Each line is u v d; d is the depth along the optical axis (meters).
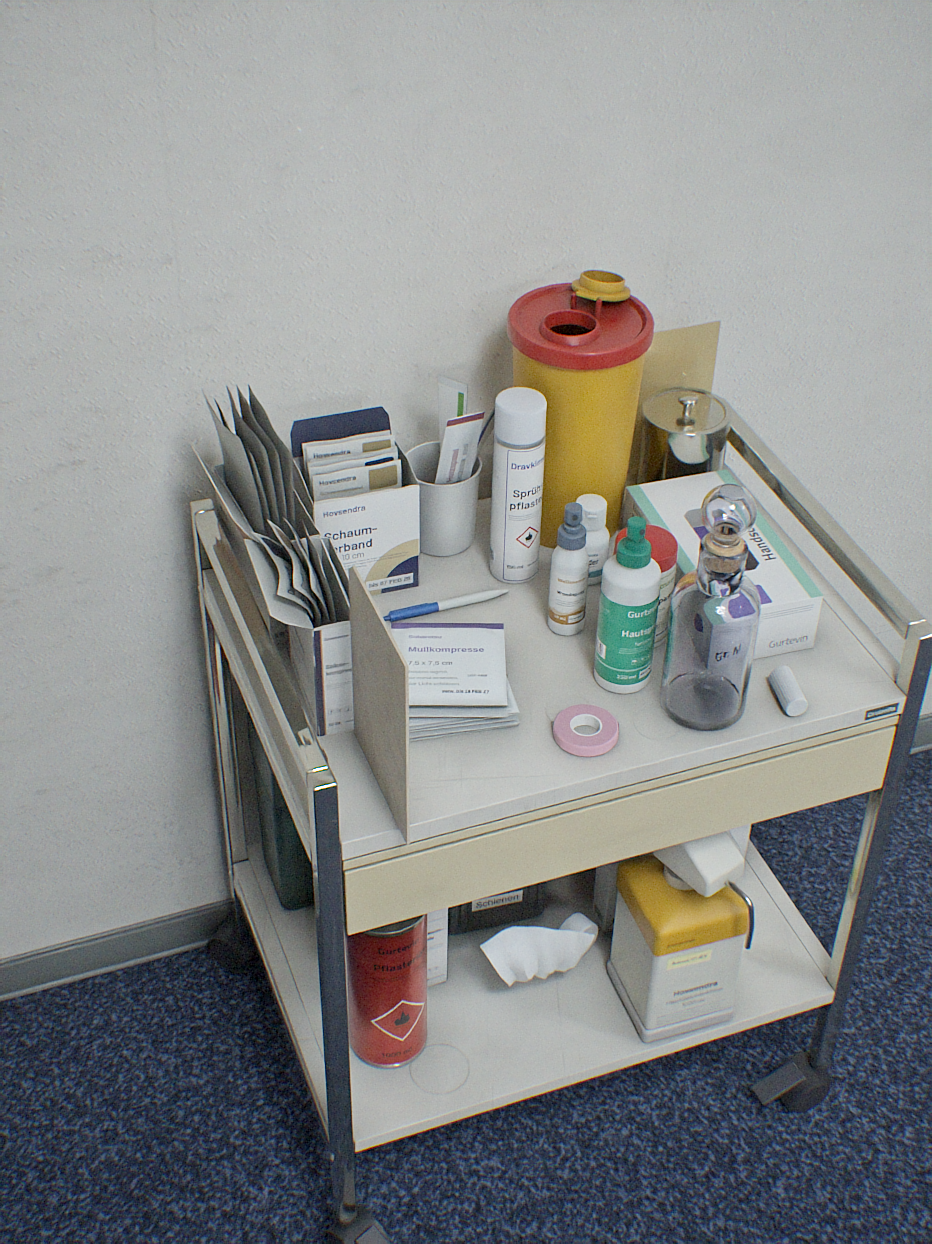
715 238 1.838
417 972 1.744
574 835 1.577
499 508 1.699
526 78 1.643
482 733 1.578
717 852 1.723
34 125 1.500
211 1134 1.998
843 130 1.813
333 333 1.739
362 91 1.591
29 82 1.476
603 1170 1.970
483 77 1.626
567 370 1.646
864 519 2.193
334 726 1.569
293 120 1.584
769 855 2.356
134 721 1.959
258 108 1.564
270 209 1.630
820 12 1.715
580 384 1.654
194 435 1.754
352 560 1.698
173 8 1.481
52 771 1.961
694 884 1.726
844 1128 2.019
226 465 1.679
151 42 1.493
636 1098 2.046
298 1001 1.889
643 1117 2.026
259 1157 1.976
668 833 1.626
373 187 1.655
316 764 1.440
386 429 1.727
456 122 1.645
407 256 1.715
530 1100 2.042
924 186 1.898
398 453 1.723
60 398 1.673
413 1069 1.822
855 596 2.279
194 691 1.964
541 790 1.522
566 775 1.537
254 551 1.545
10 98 1.478
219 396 1.736
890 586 1.642
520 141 1.682
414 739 1.567
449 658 1.613
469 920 1.950
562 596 1.657
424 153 1.653
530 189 1.719
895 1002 2.164
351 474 1.671
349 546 1.686
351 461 1.672
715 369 1.950
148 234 1.601
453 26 1.584
